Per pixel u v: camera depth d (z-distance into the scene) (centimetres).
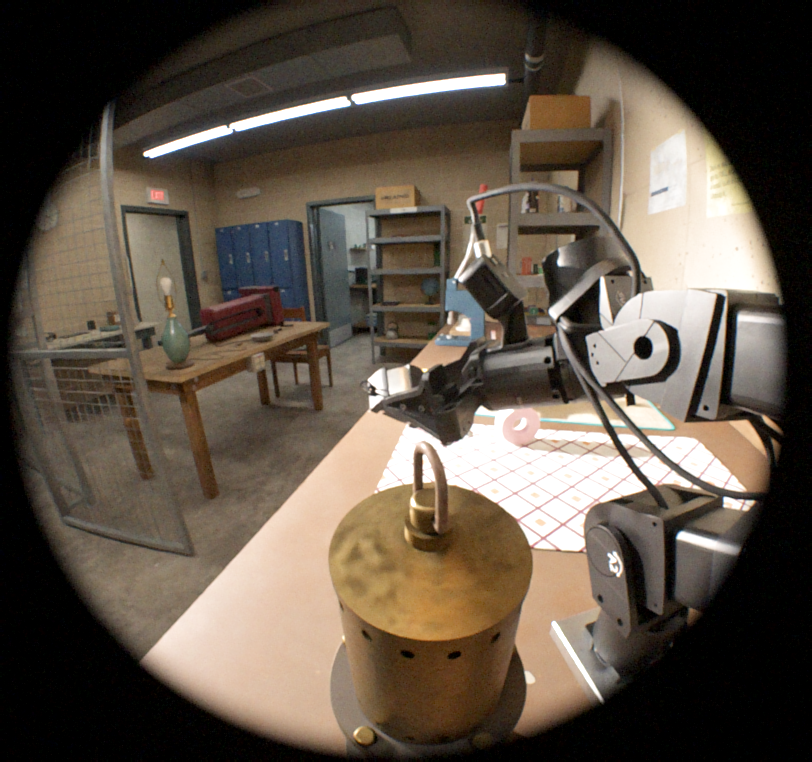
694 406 15.0
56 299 288.1
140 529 155.1
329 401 316.5
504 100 305.3
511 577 9.5
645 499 20.3
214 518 166.1
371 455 55.3
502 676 10.4
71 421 277.2
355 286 595.3
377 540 10.9
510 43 209.7
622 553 18.6
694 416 16.2
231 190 469.6
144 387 117.1
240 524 162.5
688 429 58.6
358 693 11.4
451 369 35.9
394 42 182.9
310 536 38.4
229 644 25.5
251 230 436.8
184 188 425.6
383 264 439.5
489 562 9.9
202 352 191.6
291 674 23.5
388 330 433.7
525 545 10.7
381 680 9.4
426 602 8.8
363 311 691.9
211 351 193.2
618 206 136.9
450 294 126.0
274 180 447.4
